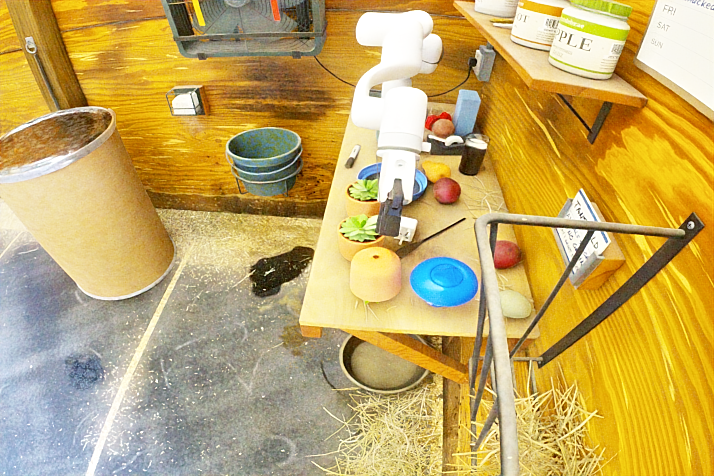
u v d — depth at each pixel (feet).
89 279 5.089
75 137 3.960
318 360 4.919
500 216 1.168
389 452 3.957
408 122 2.073
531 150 2.731
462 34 4.042
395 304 2.451
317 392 4.564
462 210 3.169
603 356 1.538
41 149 3.786
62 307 5.376
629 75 1.467
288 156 4.829
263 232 6.772
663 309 1.202
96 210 4.313
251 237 6.677
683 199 1.155
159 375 4.638
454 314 2.387
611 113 1.653
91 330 5.098
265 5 3.523
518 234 2.891
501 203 3.250
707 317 0.965
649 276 1.306
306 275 6.040
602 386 1.482
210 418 4.230
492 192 3.357
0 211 7.217
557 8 1.535
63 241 4.363
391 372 4.761
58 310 5.326
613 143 1.647
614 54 1.328
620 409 1.301
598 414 1.444
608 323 1.558
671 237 1.137
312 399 4.488
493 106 3.759
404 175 2.043
